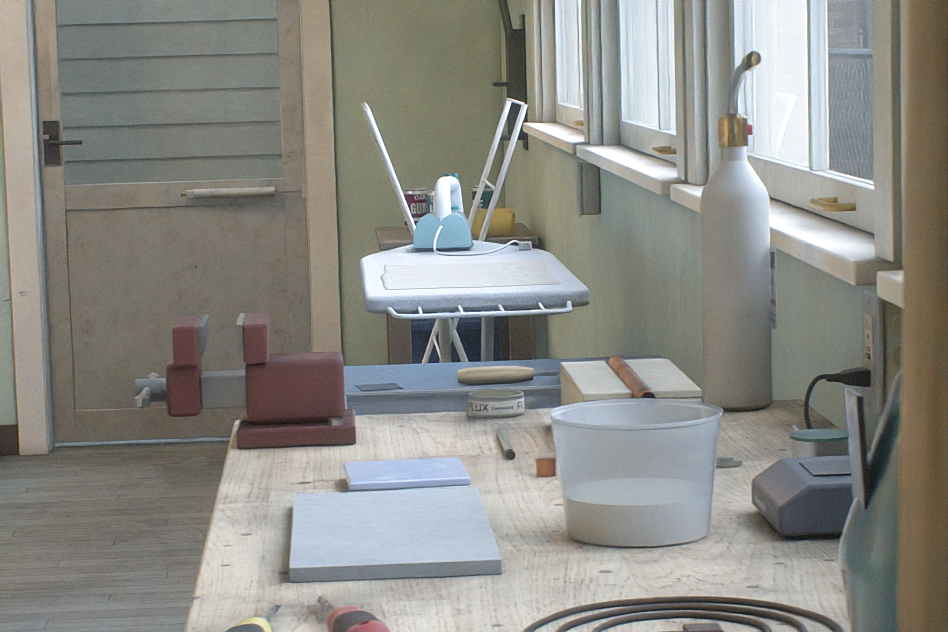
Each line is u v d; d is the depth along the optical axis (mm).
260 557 1942
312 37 7842
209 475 7474
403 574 1851
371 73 7883
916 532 724
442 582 1834
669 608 1724
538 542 1968
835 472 1980
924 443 719
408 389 3549
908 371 723
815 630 1656
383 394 3438
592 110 5049
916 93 712
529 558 1909
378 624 1575
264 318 2500
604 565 1876
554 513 2085
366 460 2374
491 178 7944
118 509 6967
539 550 1938
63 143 7909
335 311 7946
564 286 4155
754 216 2590
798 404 2648
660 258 4213
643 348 4491
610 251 4971
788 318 3040
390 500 2101
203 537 6538
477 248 4946
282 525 2067
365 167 7916
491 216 5886
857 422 1353
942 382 714
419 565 1851
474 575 1855
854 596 1362
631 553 1917
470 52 7894
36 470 7650
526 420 2592
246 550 1970
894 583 1333
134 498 7130
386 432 2540
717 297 2603
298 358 2489
